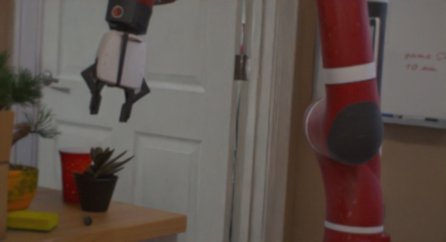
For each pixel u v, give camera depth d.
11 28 2.139
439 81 2.912
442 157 2.927
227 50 3.131
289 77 3.135
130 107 1.849
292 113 3.210
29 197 1.778
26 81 1.811
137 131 3.410
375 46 1.942
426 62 2.937
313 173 3.217
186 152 3.265
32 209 1.794
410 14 2.965
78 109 3.609
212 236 3.196
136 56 1.839
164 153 3.331
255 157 3.127
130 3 1.796
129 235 1.699
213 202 3.189
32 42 2.190
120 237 1.679
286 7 3.084
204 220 3.217
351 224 2.039
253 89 3.109
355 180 2.043
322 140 1.906
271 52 3.074
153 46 3.350
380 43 2.042
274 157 3.121
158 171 3.352
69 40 3.634
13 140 1.797
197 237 3.240
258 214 3.127
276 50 3.070
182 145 3.282
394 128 3.025
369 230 2.044
